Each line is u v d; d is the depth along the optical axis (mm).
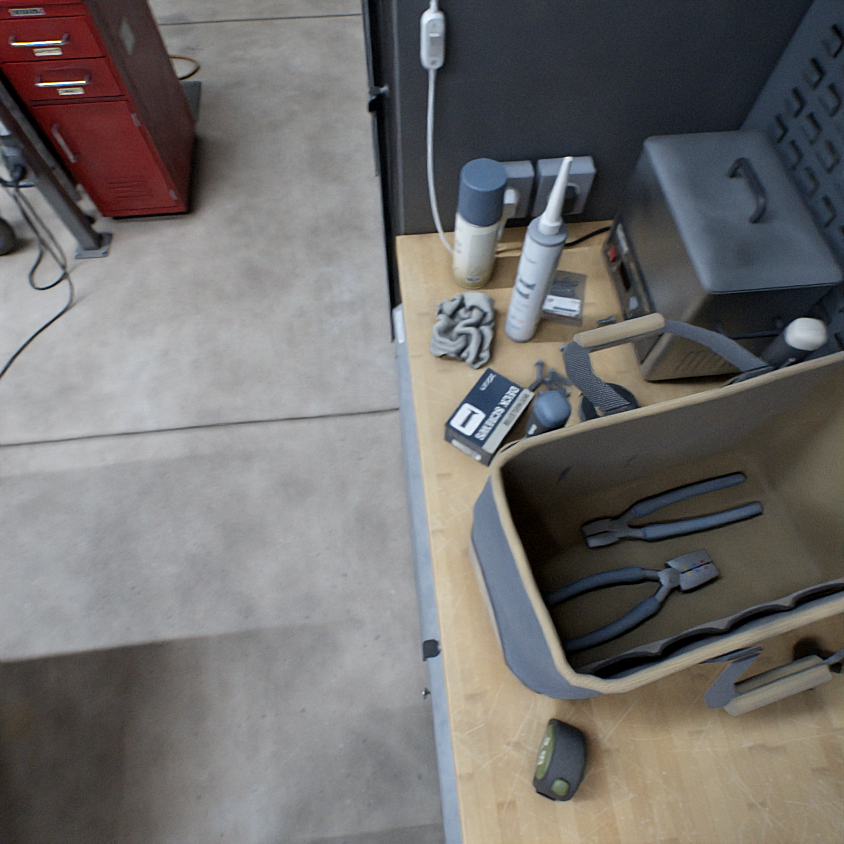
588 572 701
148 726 1457
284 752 1434
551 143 825
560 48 701
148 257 2162
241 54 2741
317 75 2672
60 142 1843
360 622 1575
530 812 595
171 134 2117
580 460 597
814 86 685
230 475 1768
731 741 625
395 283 1653
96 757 1426
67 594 1603
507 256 938
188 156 2292
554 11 661
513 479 601
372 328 2022
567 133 813
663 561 708
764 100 777
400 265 928
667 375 810
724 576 700
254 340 1995
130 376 1925
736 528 728
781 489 730
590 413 786
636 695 645
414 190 876
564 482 669
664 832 588
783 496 730
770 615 540
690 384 830
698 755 619
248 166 2391
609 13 669
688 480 757
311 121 2524
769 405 620
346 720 1467
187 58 2708
